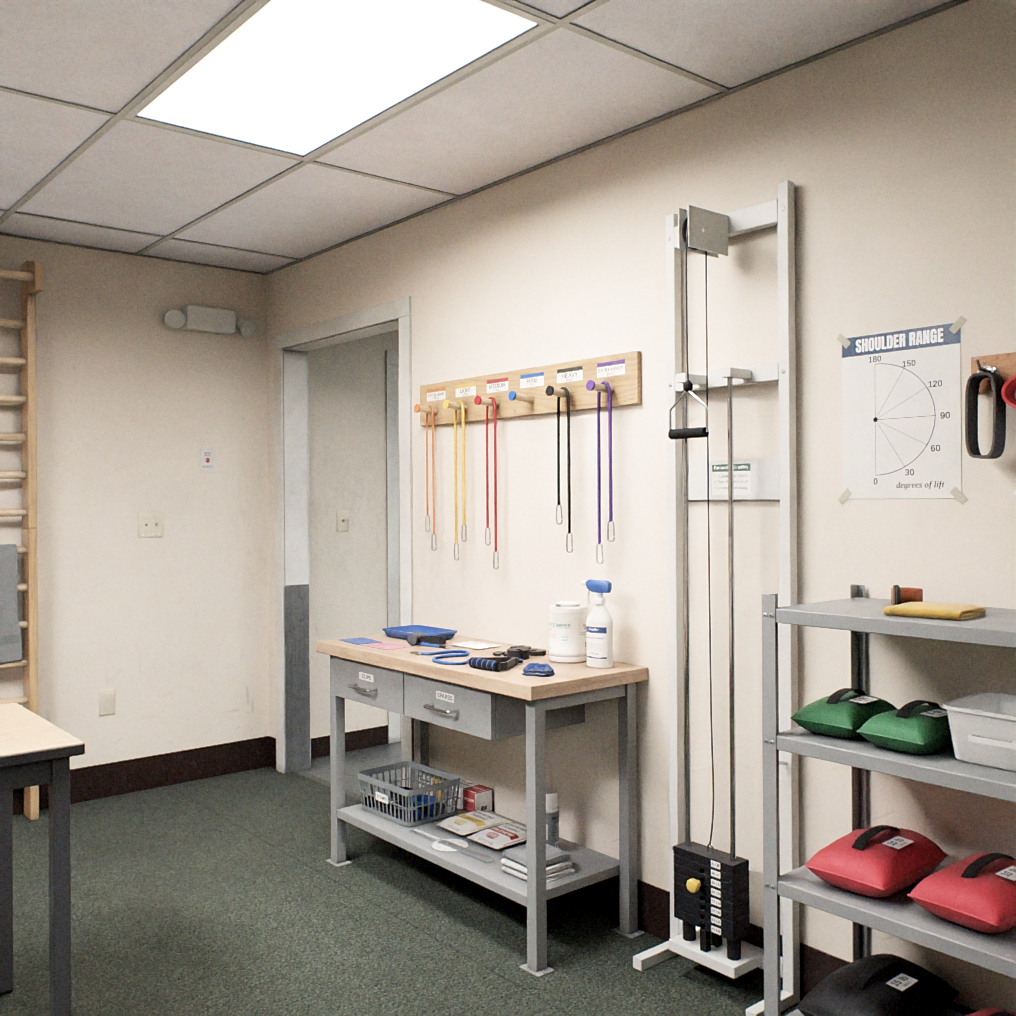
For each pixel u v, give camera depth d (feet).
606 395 10.140
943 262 7.508
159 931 9.928
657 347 9.701
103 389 14.475
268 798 14.352
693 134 9.346
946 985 7.304
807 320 8.413
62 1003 7.378
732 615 8.544
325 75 8.620
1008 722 6.188
